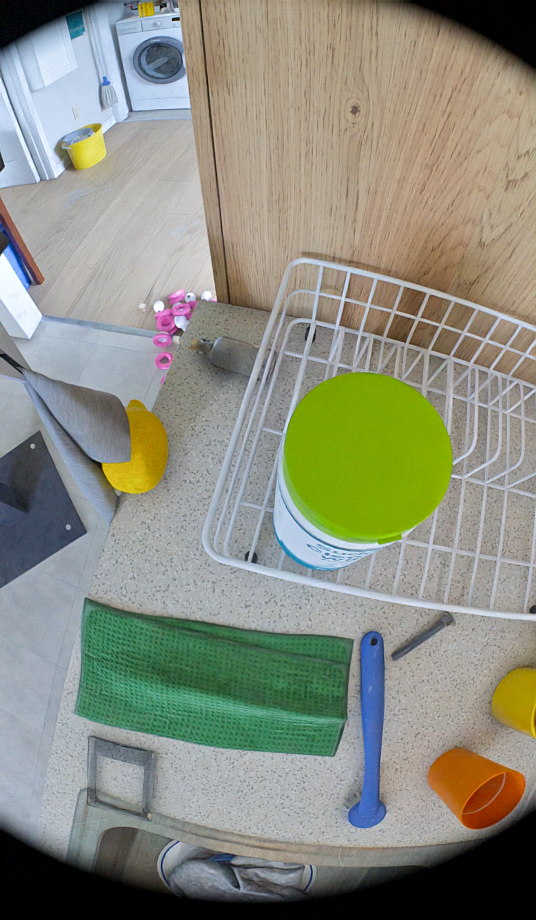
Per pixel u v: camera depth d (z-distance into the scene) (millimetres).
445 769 295
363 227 375
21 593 1263
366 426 234
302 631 400
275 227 408
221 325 539
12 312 1491
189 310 1567
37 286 1792
